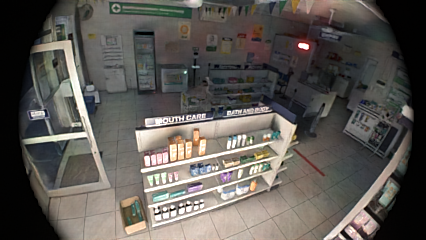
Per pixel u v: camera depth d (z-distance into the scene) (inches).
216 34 240.41
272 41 283.38
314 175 124.61
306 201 103.75
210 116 77.06
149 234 77.74
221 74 166.47
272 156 93.79
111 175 104.74
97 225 76.48
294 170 127.63
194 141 76.59
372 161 144.91
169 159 68.95
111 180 101.49
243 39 260.67
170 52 227.74
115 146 128.47
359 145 167.17
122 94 210.41
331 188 114.32
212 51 250.81
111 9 175.65
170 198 77.31
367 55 259.24
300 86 235.00
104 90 215.51
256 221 90.08
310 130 183.60
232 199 94.53
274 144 97.98
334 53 305.37
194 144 77.47
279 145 94.37
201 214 90.70
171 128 71.72
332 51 317.22
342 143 167.34
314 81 220.12
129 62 212.82
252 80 173.58
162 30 210.00
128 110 177.95
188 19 215.64
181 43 227.62
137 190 98.40
